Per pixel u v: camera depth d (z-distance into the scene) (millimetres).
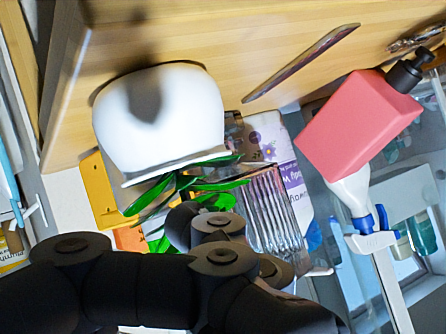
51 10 587
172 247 235
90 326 88
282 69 338
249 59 279
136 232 479
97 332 97
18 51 503
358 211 651
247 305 74
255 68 310
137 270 85
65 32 244
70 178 560
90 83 223
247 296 75
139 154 220
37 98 504
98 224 432
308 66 366
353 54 376
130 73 221
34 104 501
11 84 555
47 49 576
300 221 570
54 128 308
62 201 550
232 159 267
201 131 224
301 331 67
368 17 269
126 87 215
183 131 218
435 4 291
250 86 372
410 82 451
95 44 175
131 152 221
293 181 577
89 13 160
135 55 203
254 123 565
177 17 178
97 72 210
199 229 126
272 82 362
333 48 326
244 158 572
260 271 98
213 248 92
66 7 226
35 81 506
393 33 342
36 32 573
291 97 528
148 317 84
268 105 534
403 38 368
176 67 223
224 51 243
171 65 223
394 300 854
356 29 290
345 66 426
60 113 269
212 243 94
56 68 299
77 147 399
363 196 648
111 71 215
